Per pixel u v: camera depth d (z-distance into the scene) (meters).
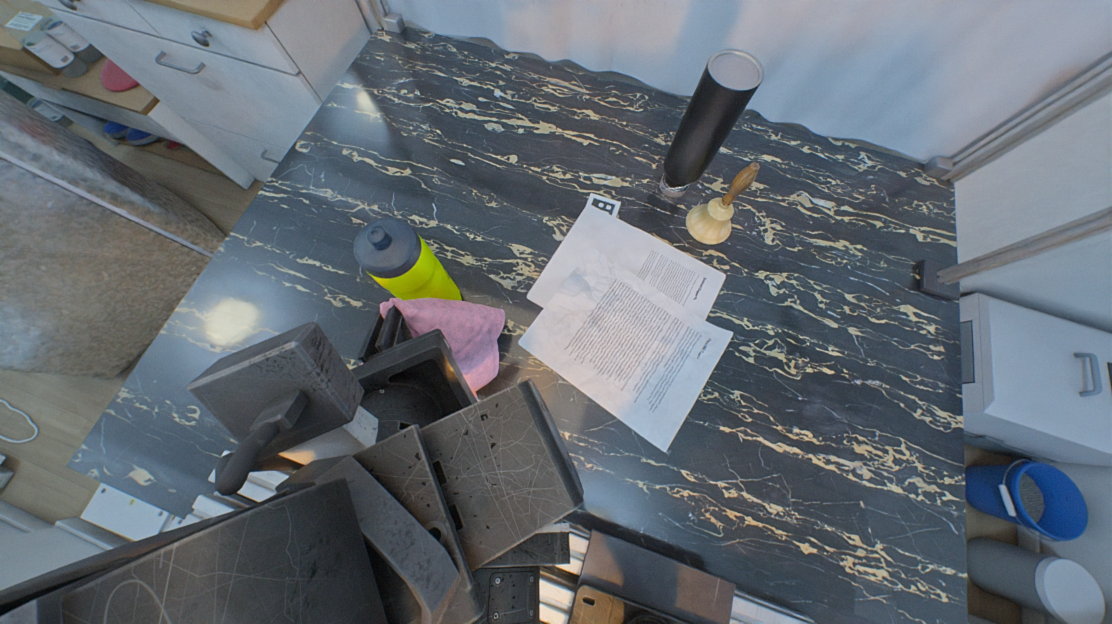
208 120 1.217
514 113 0.730
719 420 0.543
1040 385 1.006
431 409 0.229
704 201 0.668
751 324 0.592
